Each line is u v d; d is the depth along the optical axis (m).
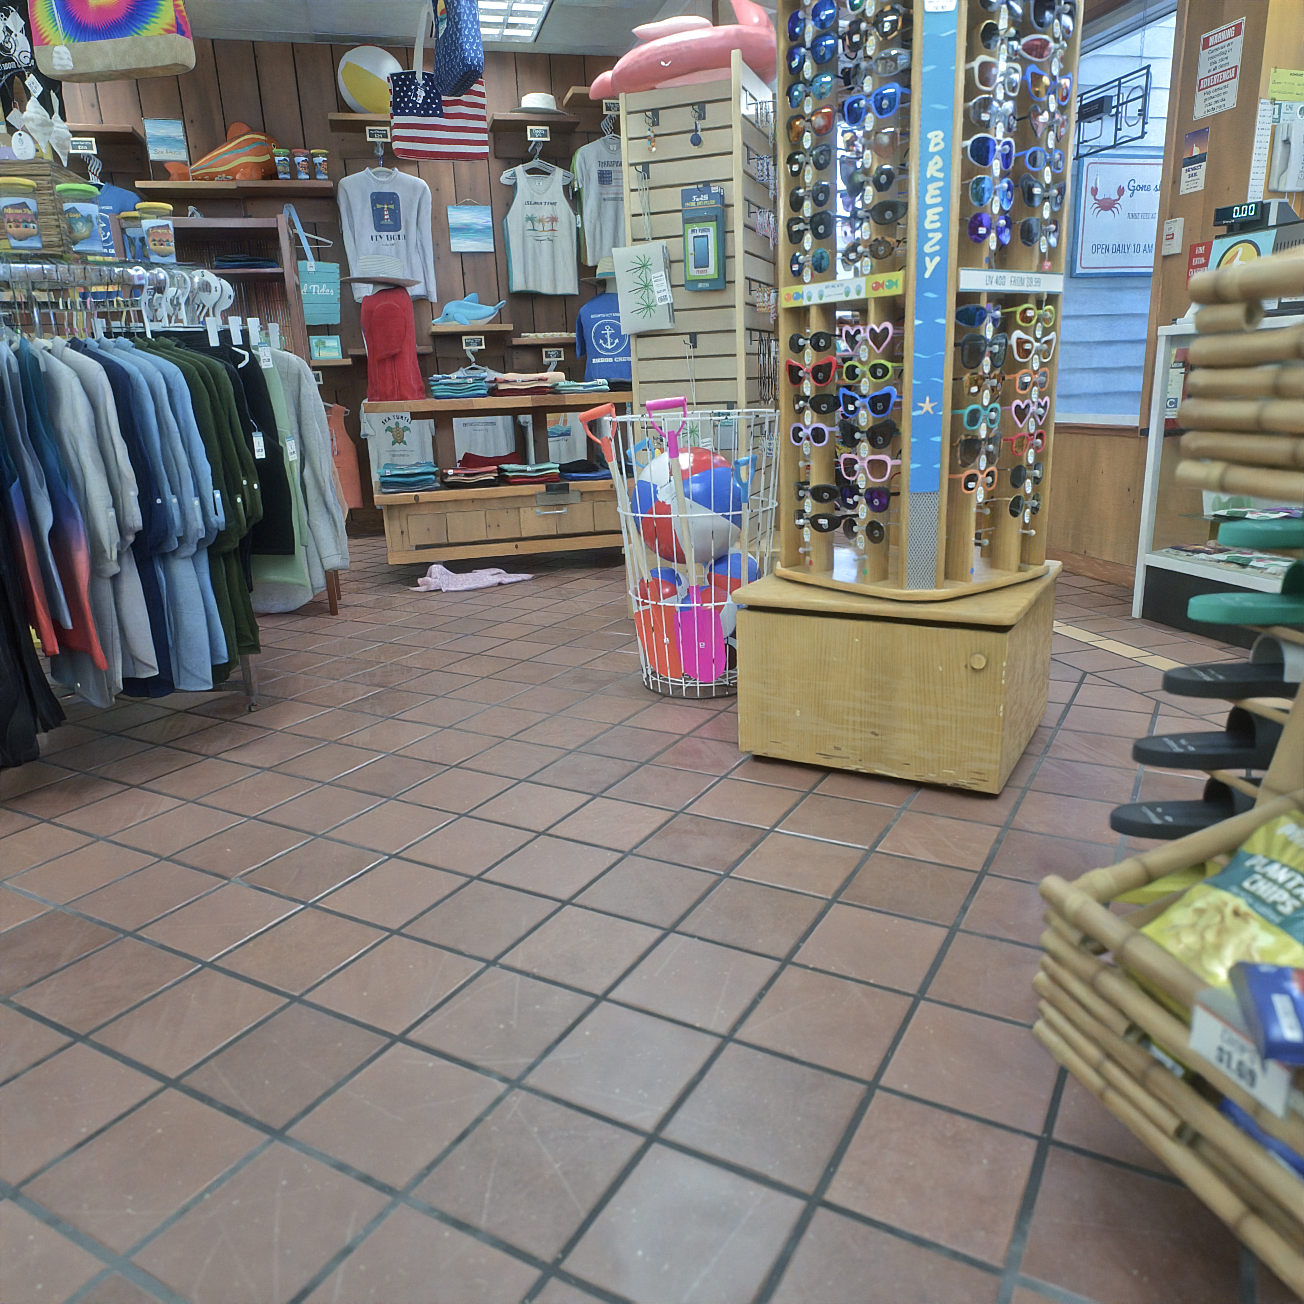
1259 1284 0.949
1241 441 0.881
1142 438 3.725
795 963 1.499
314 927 1.651
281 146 5.512
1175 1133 0.899
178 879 1.834
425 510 4.410
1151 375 3.635
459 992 1.460
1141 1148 1.118
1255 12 3.069
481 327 5.753
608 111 5.650
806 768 2.233
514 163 5.850
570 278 5.879
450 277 5.916
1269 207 2.824
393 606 4.079
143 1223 1.071
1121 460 3.844
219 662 2.383
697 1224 1.042
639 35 3.045
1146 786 2.068
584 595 4.142
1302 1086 0.756
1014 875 1.729
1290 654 1.186
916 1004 1.391
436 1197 1.090
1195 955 0.912
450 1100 1.237
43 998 1.483
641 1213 1.058
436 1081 1.272
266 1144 1.179
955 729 2.008
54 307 2.915
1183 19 3.321
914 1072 1.254
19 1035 1.399
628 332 3.317
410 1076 1.283
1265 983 0.768
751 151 3.116
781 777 2.189
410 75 4.350
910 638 2.005
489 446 6.010
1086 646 3.105
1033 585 2.129
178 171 5.297
